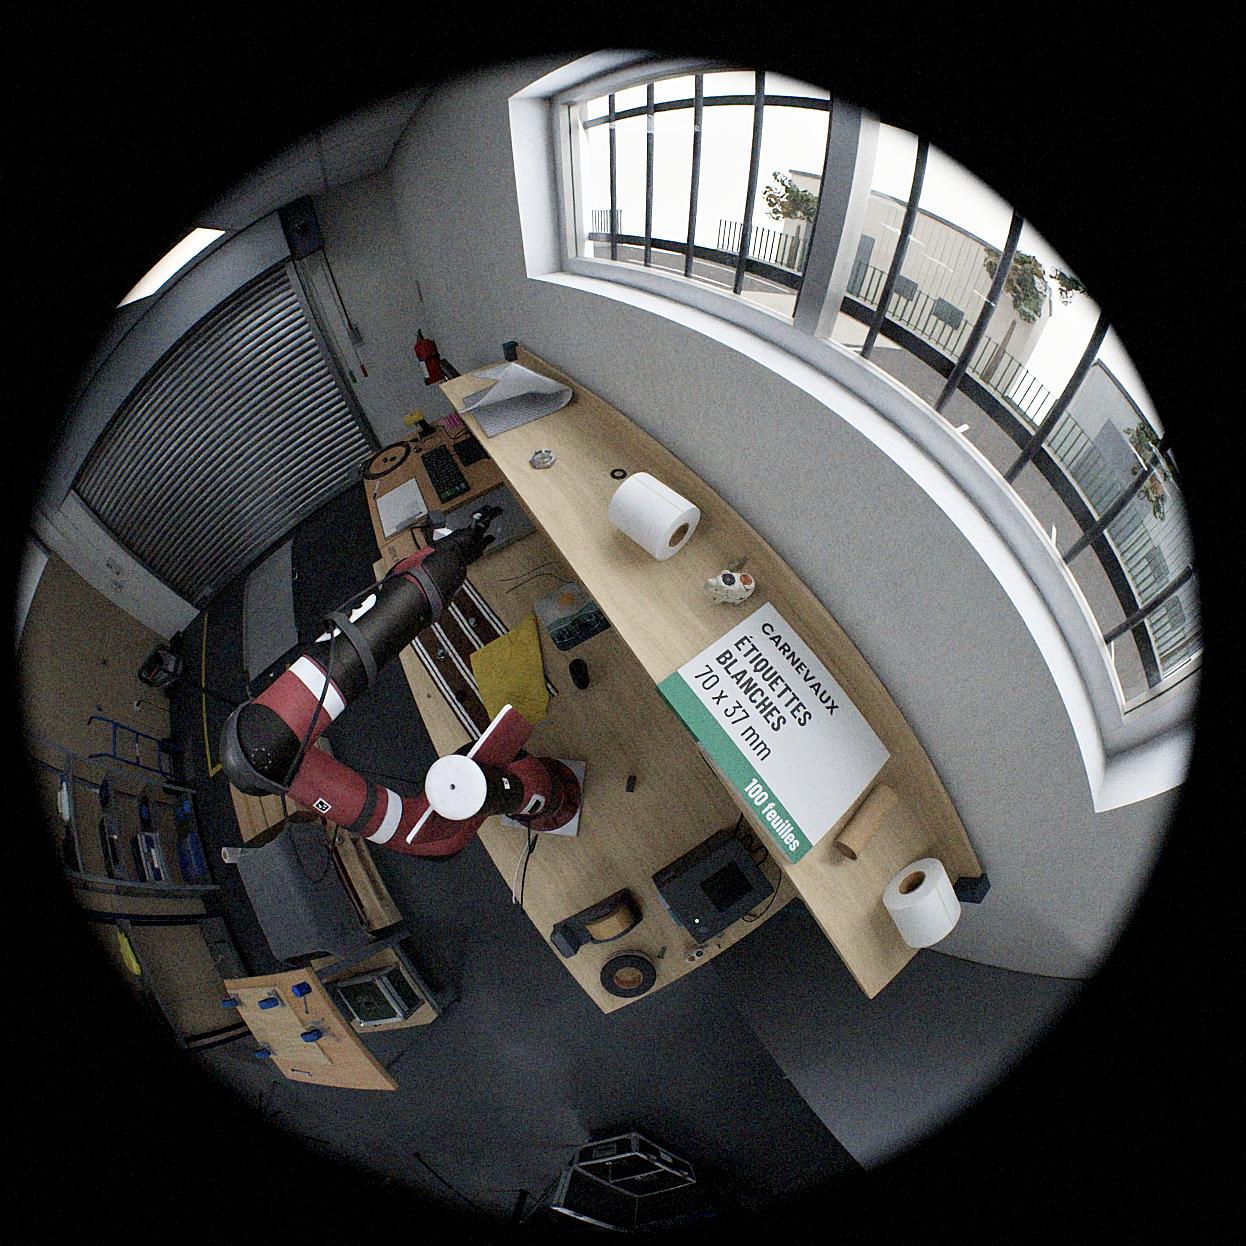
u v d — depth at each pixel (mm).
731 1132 681
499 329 968
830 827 390
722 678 478
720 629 530
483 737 477
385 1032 1069
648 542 524
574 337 668
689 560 579
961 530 253
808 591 498
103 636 1033
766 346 394
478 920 1495
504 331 946
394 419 2579
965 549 257
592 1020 1245
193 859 1215
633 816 949
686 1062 1078
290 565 2360
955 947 375
